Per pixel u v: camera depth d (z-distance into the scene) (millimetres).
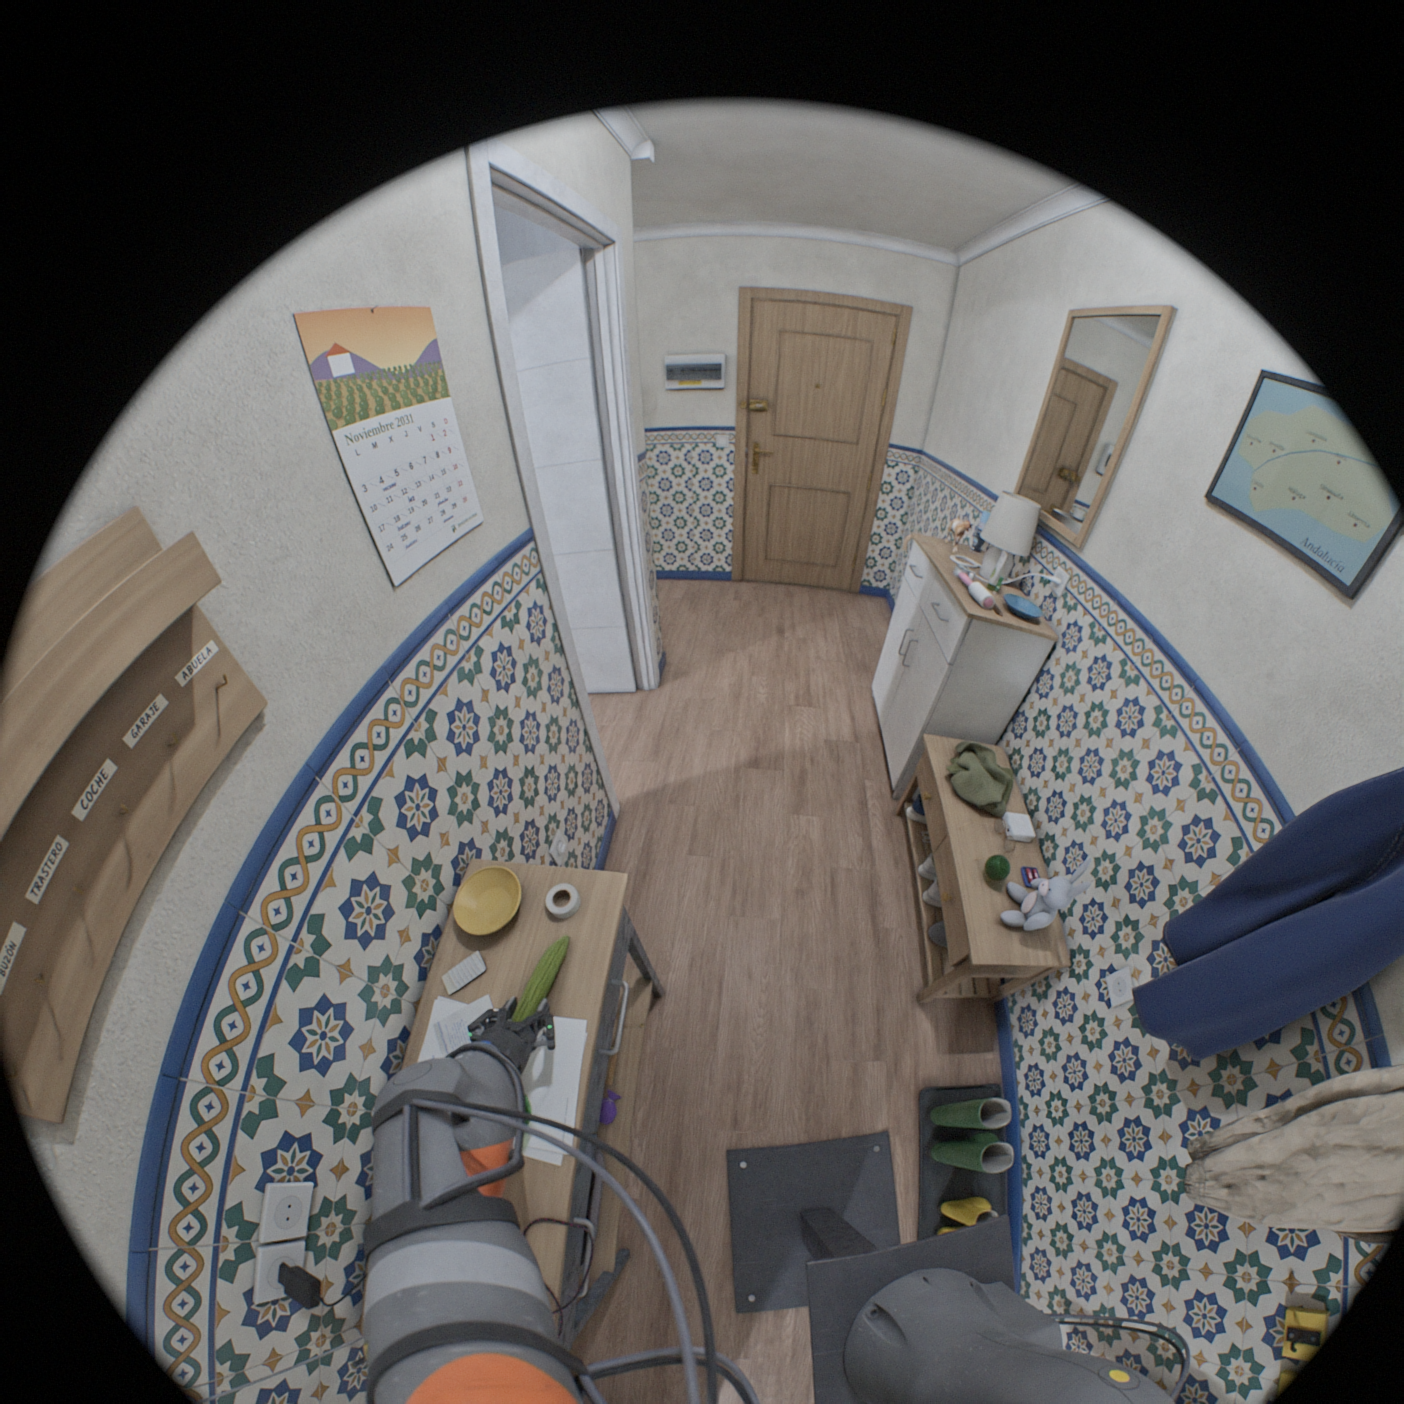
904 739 1750
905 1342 329
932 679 1447
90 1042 123
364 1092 501
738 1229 1060
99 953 142
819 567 2947
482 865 791
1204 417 362
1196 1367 247
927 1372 268
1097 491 776
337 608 393
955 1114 1057
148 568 118
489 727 832
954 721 1503
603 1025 718
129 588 108
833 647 2602
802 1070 1334
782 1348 859
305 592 335
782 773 1997
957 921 1191
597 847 1643
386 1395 83
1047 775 1238
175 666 195
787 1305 929
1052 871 1197
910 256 990
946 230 702
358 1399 262
